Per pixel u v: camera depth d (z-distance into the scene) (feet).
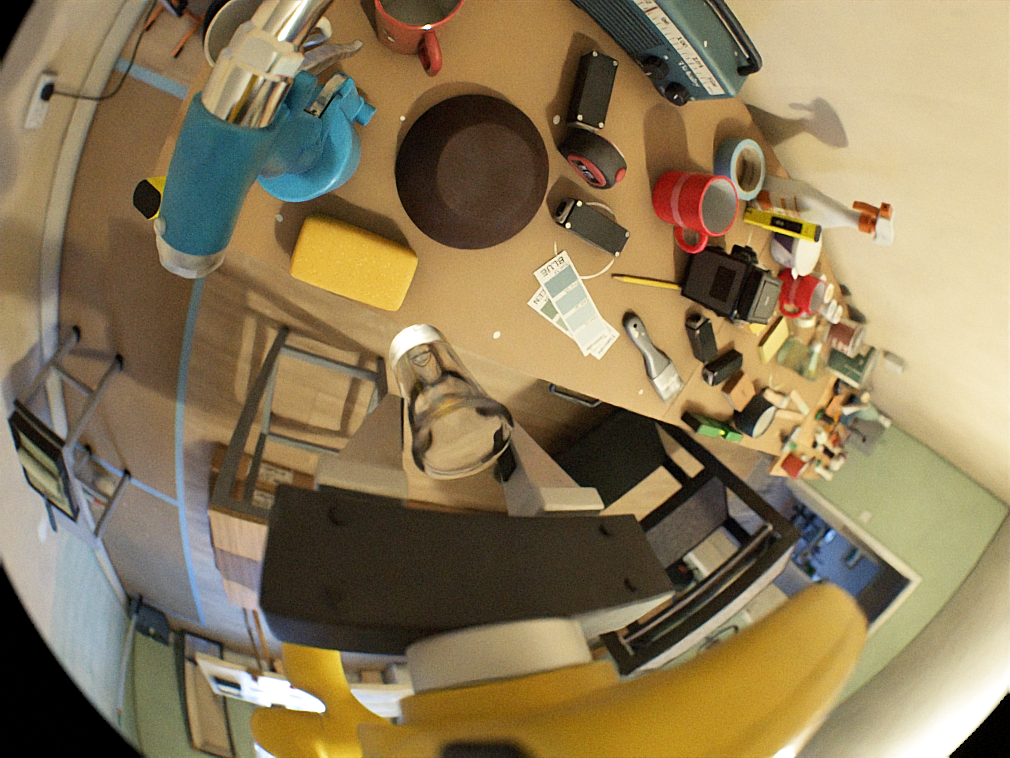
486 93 1.193
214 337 2.985
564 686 0.178
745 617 5.650
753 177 1.785
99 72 1.069
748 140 1.617
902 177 1.251
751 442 3.141
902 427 6.233
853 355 2.871
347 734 0.750
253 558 1.413
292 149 0.545
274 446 3.685
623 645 2.557
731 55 1.057
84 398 2.075
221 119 0.269
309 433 3.844
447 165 1.091
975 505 3.617
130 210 2.055
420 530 0.302
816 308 2.206
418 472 4.704
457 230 1.225
